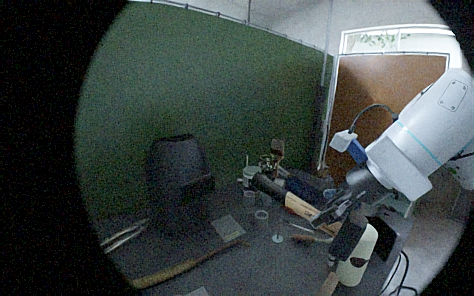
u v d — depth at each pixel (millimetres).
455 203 2063
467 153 261
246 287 419
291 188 879
